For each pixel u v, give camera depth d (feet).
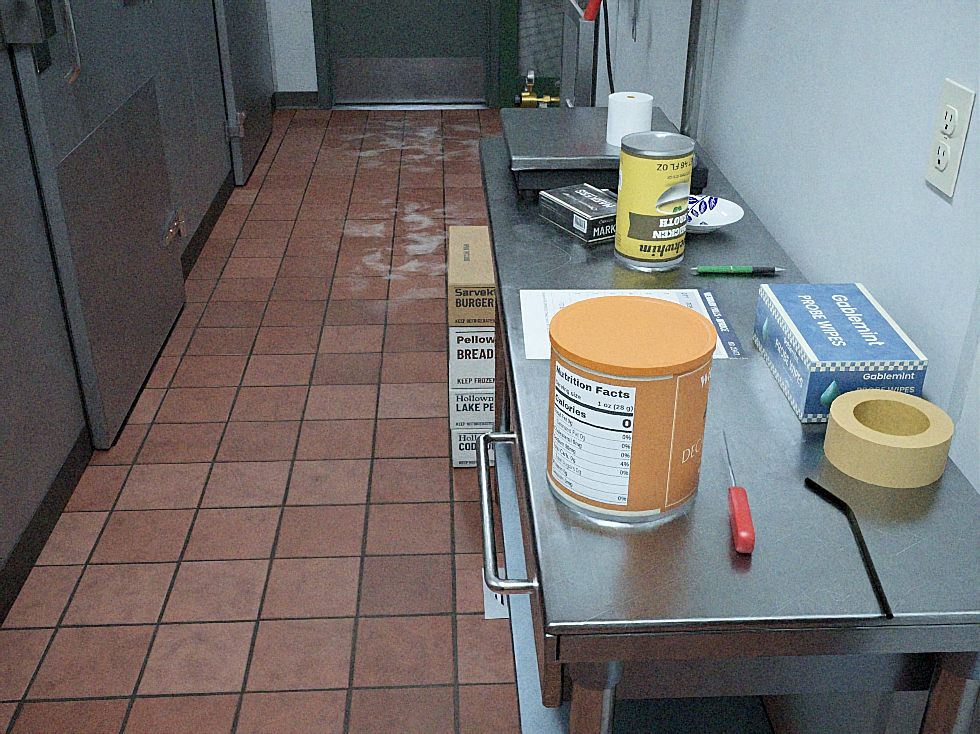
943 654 3.267
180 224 11.672
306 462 9.144
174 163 12.282
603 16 11.813
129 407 9.840
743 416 3.950
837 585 3.090
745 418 3.937
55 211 8.227
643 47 9.538
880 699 4.540
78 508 8.538
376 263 13.174
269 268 13.019
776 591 3.064
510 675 6.906
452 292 8.279
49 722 6.550
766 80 5.975
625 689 3.440
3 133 7.525
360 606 7.493
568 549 3.233
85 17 8.866
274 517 8.434
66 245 8.360
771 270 5.159
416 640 7.190
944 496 3.496
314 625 7.321
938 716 3.364
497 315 7.731
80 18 8.742
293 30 19.289
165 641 7.176
